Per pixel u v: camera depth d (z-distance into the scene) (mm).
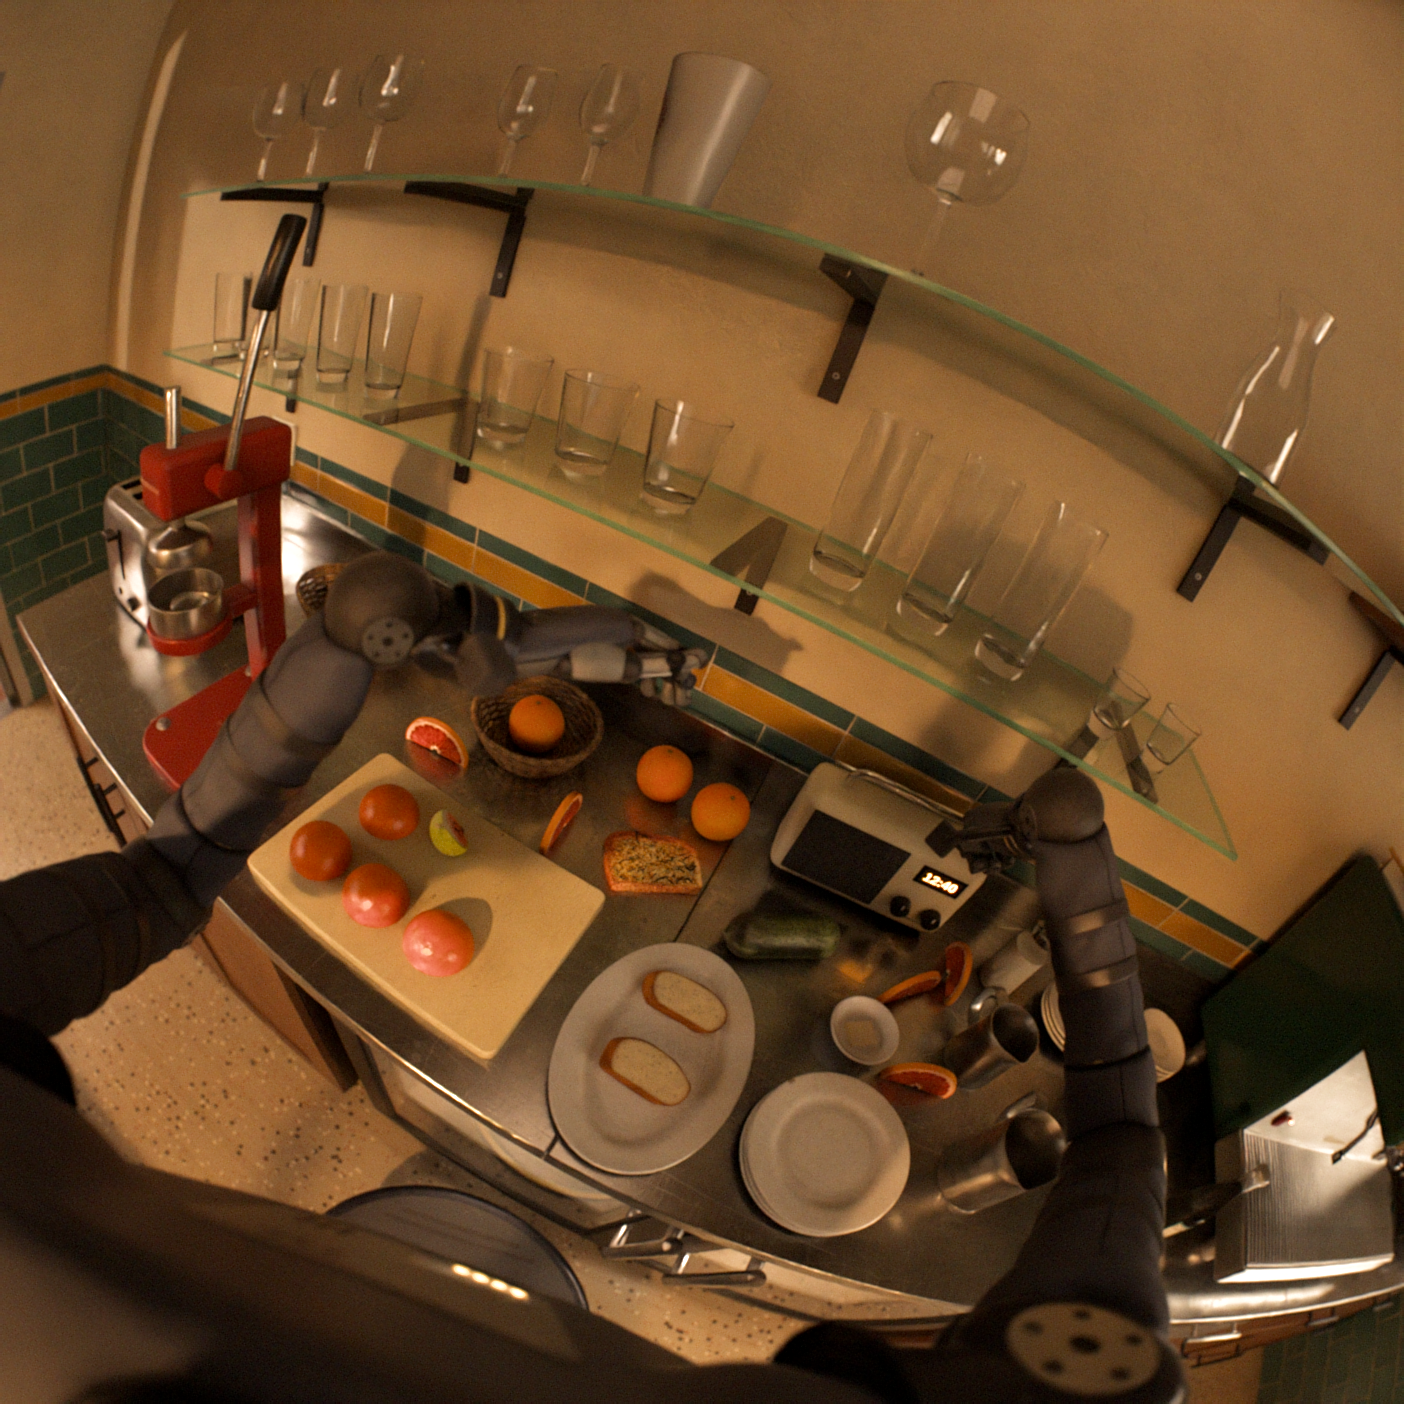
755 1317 880
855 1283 395
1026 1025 599
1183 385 456
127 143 763
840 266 395
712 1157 487
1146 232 395
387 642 337
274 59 578
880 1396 88
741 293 606
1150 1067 324
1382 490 368
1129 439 511
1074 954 386
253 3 499
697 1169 473
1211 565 514
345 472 955
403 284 746
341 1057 908
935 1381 87
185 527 493
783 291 588
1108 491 546
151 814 552
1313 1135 419
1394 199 185
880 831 712
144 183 822
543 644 409
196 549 495
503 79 539
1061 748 468
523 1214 981
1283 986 545
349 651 331
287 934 527
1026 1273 161
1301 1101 411
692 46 458
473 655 299
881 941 760
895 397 600
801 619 764
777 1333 850
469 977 553
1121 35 271
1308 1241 290
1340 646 467
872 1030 630
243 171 728
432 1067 482
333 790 668
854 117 456
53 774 1273
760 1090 557
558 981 600
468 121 586
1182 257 389
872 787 758
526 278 683
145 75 632
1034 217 443
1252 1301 291
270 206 750
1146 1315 105
